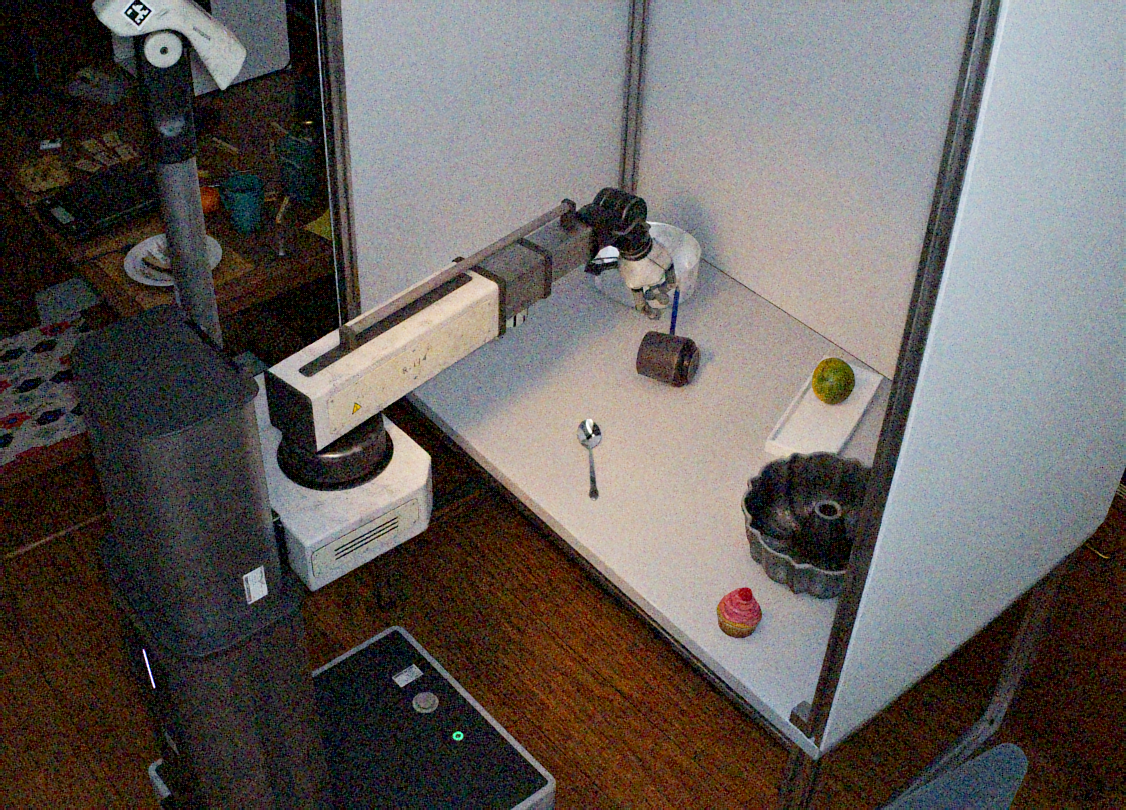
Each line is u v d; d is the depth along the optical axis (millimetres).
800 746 1731
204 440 1453
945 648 1817
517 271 1882
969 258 1236
